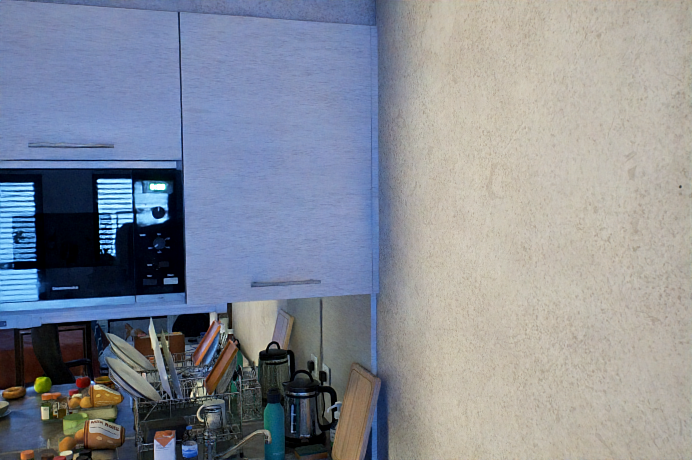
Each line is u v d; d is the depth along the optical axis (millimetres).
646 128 1086
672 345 1049
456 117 1686
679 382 1038
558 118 1300
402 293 2040
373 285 2211
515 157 1443
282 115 2078
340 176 2150
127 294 1956
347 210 2165
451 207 1726
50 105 1865
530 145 1390
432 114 1812
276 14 2066
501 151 1495
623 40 1129
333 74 2123
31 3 1835
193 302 2024
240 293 2068
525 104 1403
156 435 2137
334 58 2121
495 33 1504
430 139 1828
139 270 1968
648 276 1092
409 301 1992
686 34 1005
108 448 2305
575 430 1280
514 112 1442
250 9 2039
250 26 2031
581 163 1240
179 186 1991
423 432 1927
